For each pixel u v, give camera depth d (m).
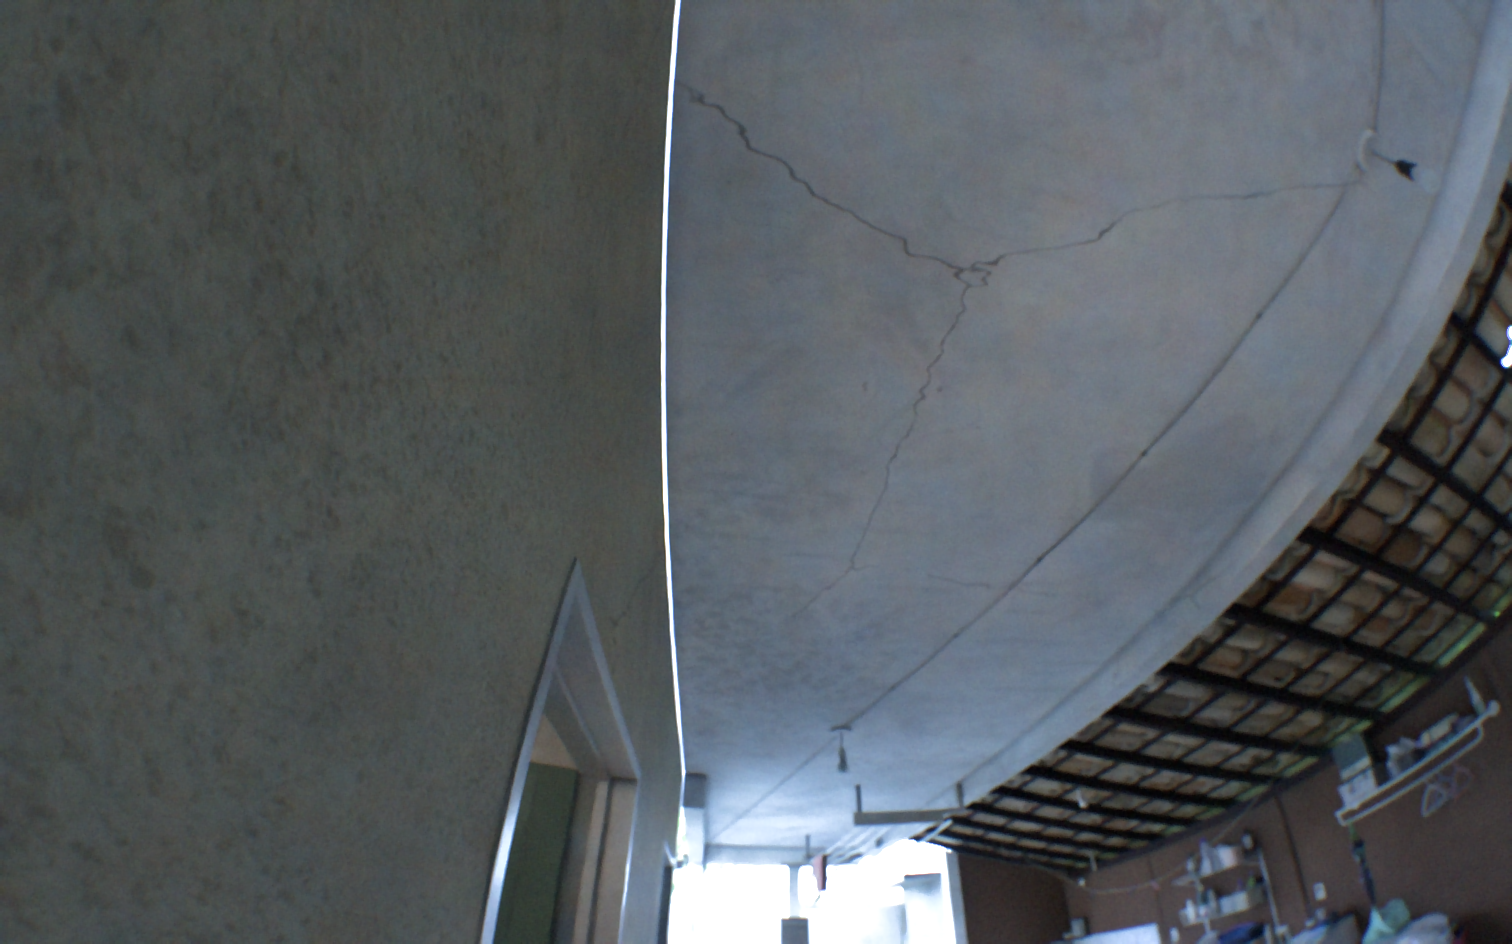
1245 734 2.458
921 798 3.556
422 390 0.254
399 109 0.179
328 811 0.166
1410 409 1.144
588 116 0.422
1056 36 0.639
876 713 2.315
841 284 0.969
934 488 1.329
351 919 0.159
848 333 1.040
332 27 0.118
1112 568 1.583
